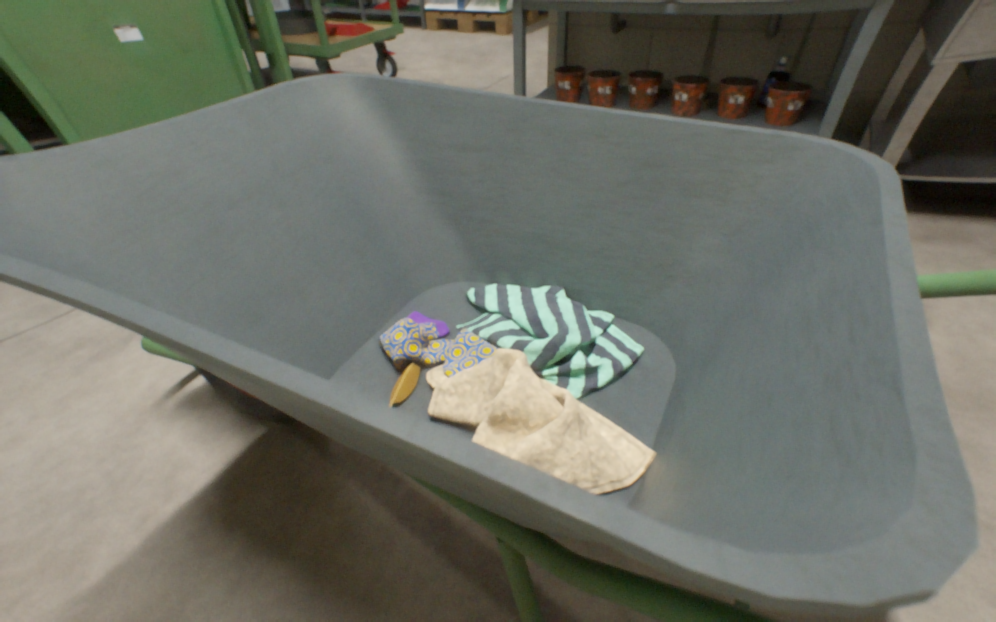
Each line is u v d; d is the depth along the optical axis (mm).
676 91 2008
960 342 1258
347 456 1054
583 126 772
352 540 914
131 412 1176
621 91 2349
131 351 1342
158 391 1224
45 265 557
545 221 831
